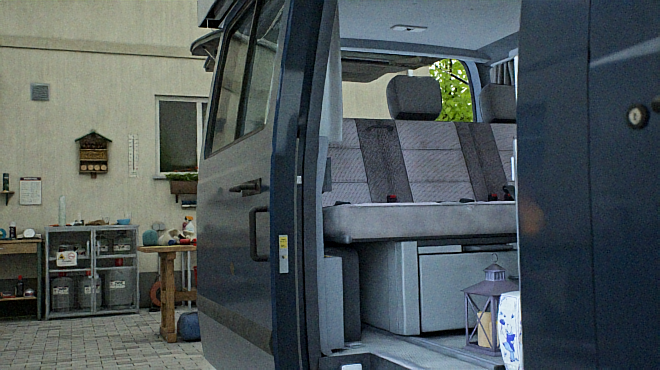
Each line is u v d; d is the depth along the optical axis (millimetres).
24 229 7483
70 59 7778
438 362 1830
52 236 7088
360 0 2747
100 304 7365
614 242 761
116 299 7389
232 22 2673
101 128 7852
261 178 1825
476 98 3824
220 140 2731
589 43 817
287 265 1774
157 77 8125
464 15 3005
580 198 816
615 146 762
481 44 3475
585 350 807
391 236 2143
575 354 823
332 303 2004
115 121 7914
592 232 794
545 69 887
